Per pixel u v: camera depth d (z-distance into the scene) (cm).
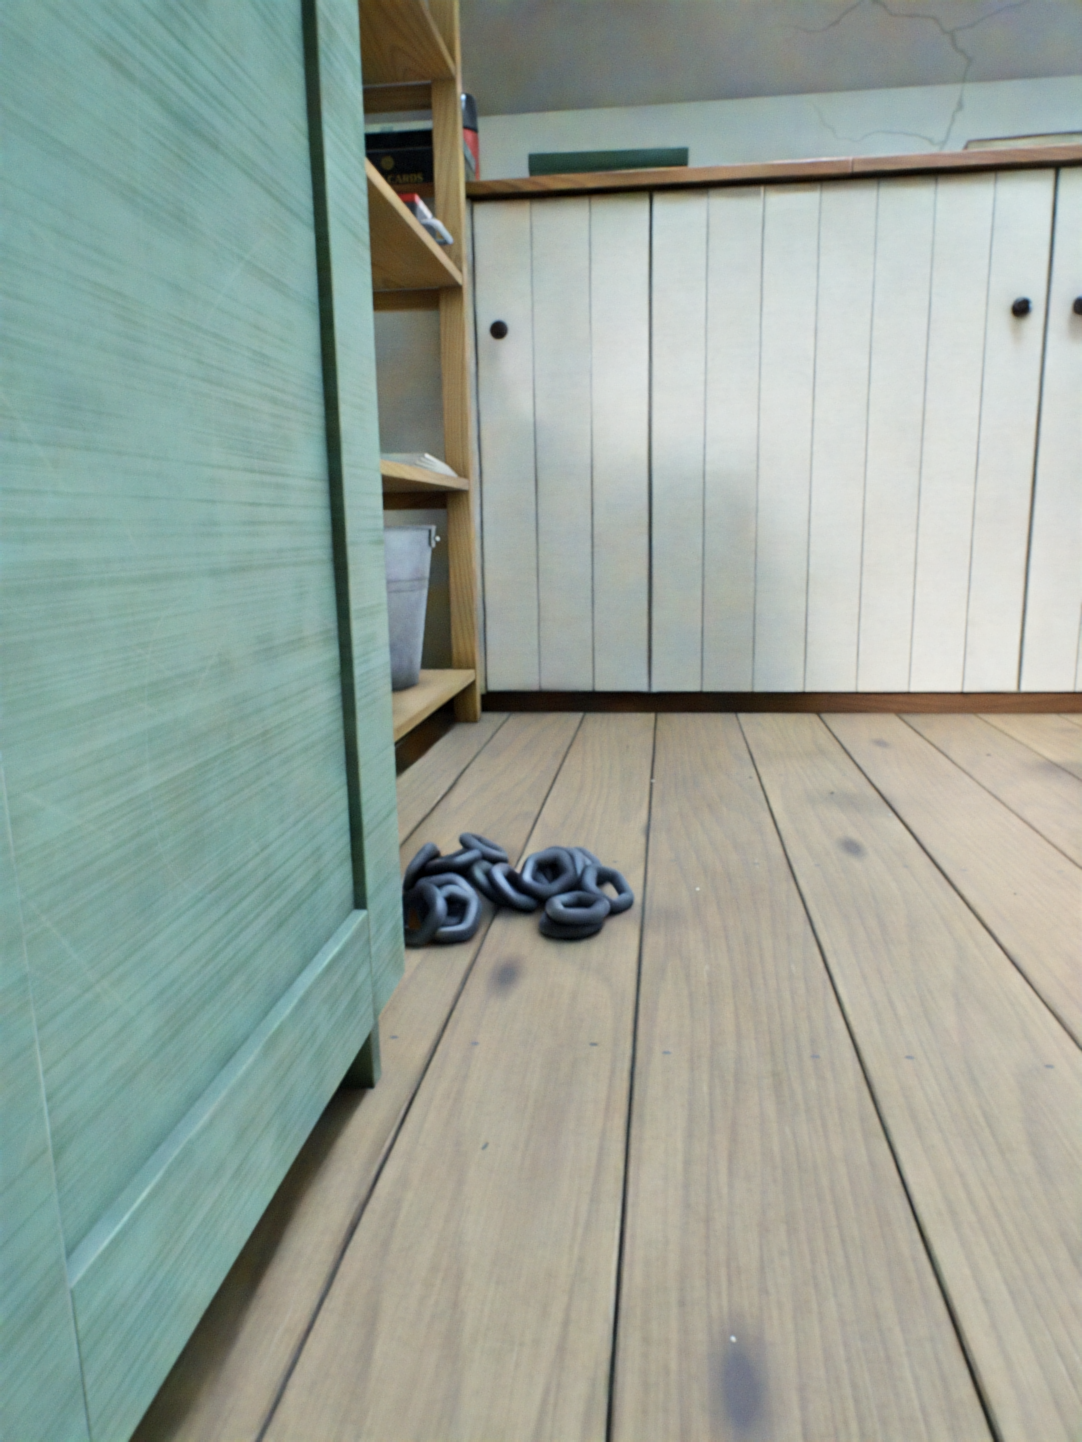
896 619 184.6
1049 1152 57.5
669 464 183.9
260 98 43.2
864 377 177.1
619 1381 42.6
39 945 28.3
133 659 33.2
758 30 207.0
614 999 77.0
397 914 62.9
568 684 194.2
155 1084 34.8
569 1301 47.0
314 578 50.1
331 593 52.7
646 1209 53.4
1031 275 170.9
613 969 82.3
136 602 33.4
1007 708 187.4
